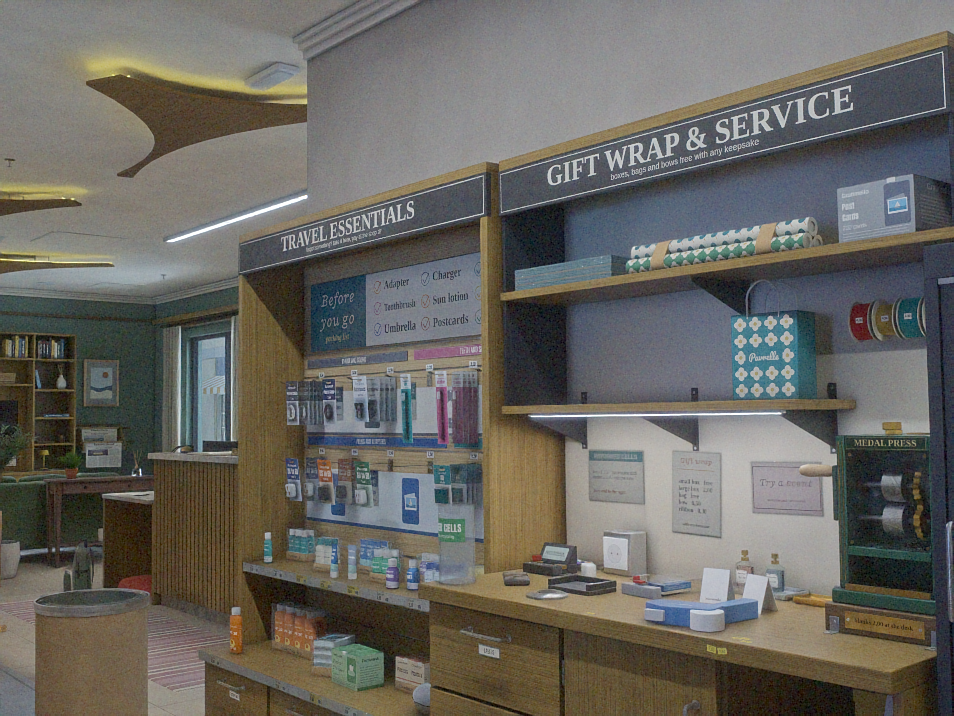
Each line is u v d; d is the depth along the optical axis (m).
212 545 6.722
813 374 2.333
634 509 2.853
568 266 2.746
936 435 1.776
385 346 3.786
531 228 3.007
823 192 2.437
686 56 2.805
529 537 2.980
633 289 2.696
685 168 2.437
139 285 12.059
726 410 2.329
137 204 7.569
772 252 2.292
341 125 4.122
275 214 8.006
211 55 4.495
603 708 2.209
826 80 2.159
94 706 3.732
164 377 12.557
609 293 2.778
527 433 2.997
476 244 3.406
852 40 2.427
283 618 3.873
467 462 3.407
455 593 2.570
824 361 2.422
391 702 3.138
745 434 2.583
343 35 4.092
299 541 4.031
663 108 2.861
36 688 3.802
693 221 2.728
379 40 3.937
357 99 4.040
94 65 4.597
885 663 1.756
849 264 2.283
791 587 2.469
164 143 5.565
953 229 1.945
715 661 1.994
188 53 4.466
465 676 2.561
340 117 4.130
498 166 2.979
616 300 2.928
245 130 5.337
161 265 10.551
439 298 3.538
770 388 2.333
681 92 2.815
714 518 2.644
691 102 2.787
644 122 2.540
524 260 2.982
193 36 4.269
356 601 3.877
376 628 3.786
